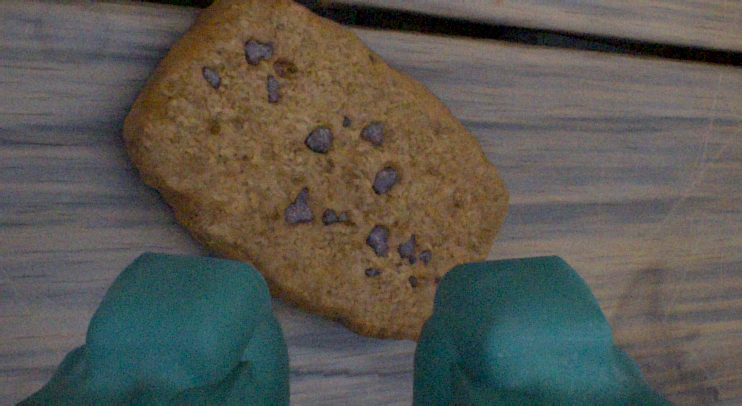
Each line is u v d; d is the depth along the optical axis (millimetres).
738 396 267
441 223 182
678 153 234
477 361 91
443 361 95
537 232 214
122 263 164
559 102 210
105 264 163
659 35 224
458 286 96
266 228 162
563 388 90
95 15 154
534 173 210
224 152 155
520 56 202
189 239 170
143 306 90
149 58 160
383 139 172
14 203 153
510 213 209
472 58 195
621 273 232
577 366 91
